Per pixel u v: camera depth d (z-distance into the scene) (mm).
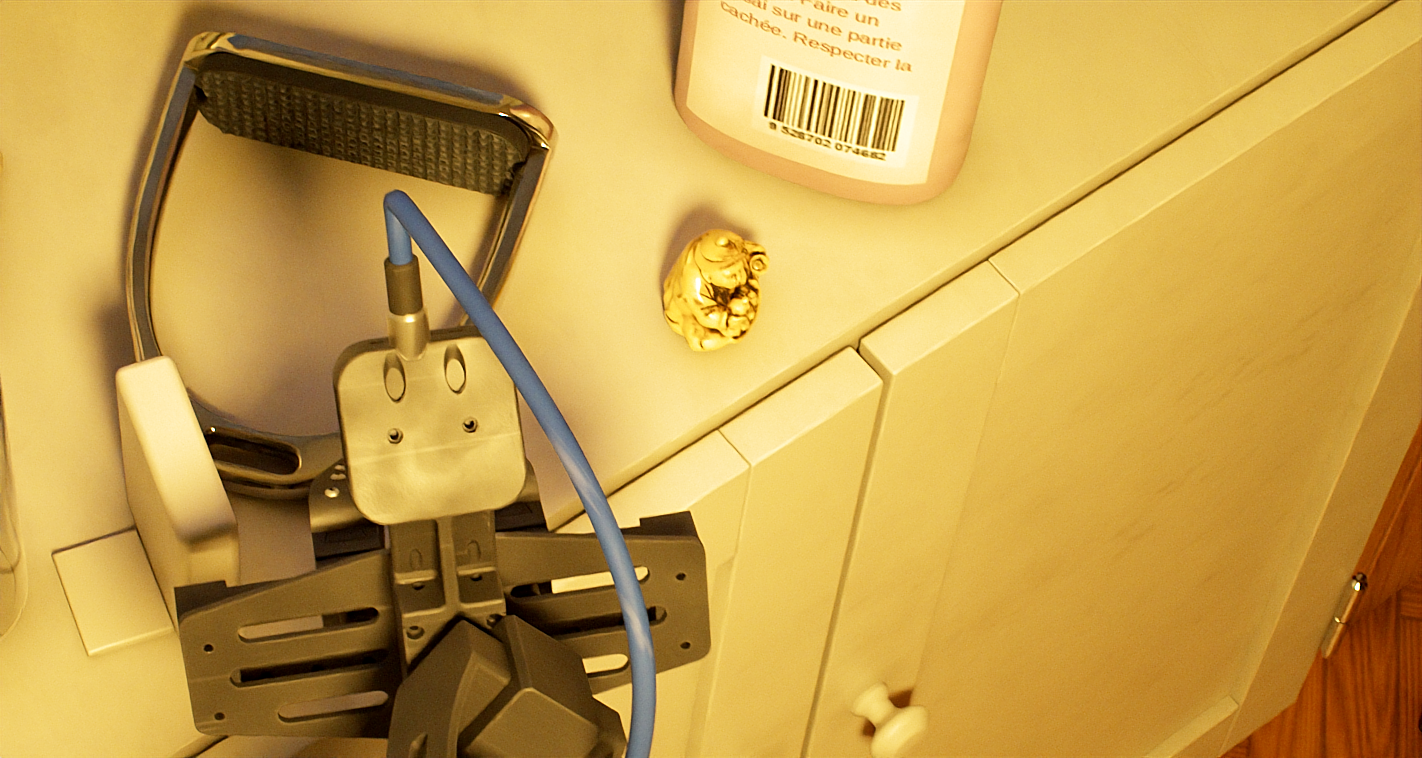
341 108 1267
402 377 961
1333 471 1743
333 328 1262
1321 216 1485
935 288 1304
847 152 1281
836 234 1302
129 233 1276
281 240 1280
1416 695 2101
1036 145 1332
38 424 1230
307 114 1276
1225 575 1768
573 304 1276
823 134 1277
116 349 1249
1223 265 1449
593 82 1330
